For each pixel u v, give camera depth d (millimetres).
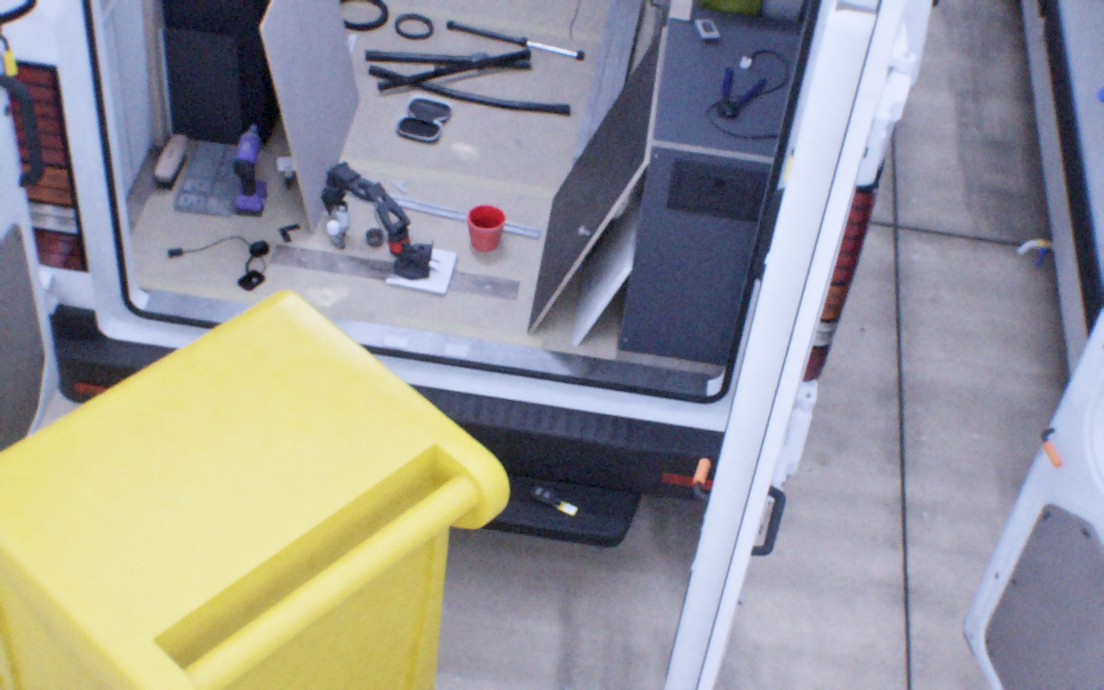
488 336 4397
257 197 4590
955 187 6018
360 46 5227
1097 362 3152
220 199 4668
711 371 4388
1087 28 5148
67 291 4270
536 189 4827
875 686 4500
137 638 2860
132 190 4671
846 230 3798
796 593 4692
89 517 3021
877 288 5605
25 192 4025
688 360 4408
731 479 3027
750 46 4200
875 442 5118
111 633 2861
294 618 2964
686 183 3975
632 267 4194
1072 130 5088
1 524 2990
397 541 3100
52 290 4274
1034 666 3512
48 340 3966
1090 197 4833
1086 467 3230
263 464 3146
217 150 4812
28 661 3300
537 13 5438
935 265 5713
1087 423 3218
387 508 3234
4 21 3533
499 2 5462
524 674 4425
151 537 3005
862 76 2345
